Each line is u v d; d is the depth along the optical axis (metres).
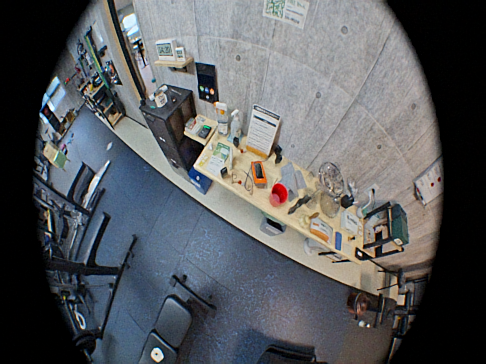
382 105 0.295
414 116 0.174
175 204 1.414
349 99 0.401
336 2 0.177
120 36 0.707
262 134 0.786
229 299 1.080
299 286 1.144
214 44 0.534
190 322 0.640
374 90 0.290
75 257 0.810
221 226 1.364
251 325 0.982
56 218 0.902
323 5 0.214
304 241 1.332
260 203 0.753
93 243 0.608
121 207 1.313
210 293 1.089
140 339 0.745
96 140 1.759
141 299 0.946
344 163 0.638
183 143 1.006
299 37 0.355
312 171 0.790
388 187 0.484
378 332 0.677
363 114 0.392
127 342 0.672
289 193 0.786
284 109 0.647
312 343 0.860
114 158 1.602
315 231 0.671
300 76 0.475
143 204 1.370
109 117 1.872
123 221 1.248
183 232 1.302
